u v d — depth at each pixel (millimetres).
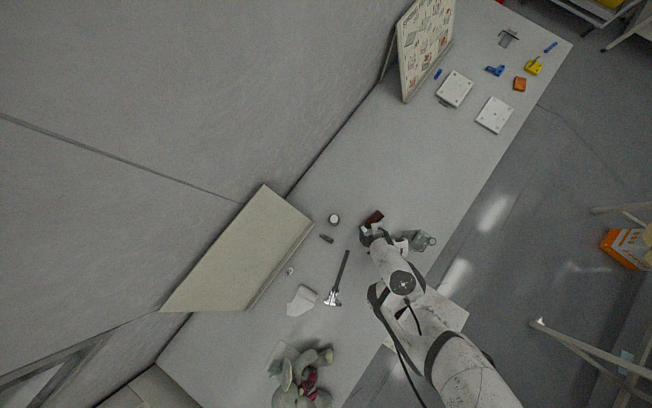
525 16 1978
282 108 455
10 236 203
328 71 524
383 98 934
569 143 1756
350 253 817
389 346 854
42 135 179
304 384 634
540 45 984
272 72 362
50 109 173
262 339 763
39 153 184
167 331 702
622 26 1961
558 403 1427
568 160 1730
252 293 760
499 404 274
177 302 546
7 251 208
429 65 935
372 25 570
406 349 413
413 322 826
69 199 225
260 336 765
